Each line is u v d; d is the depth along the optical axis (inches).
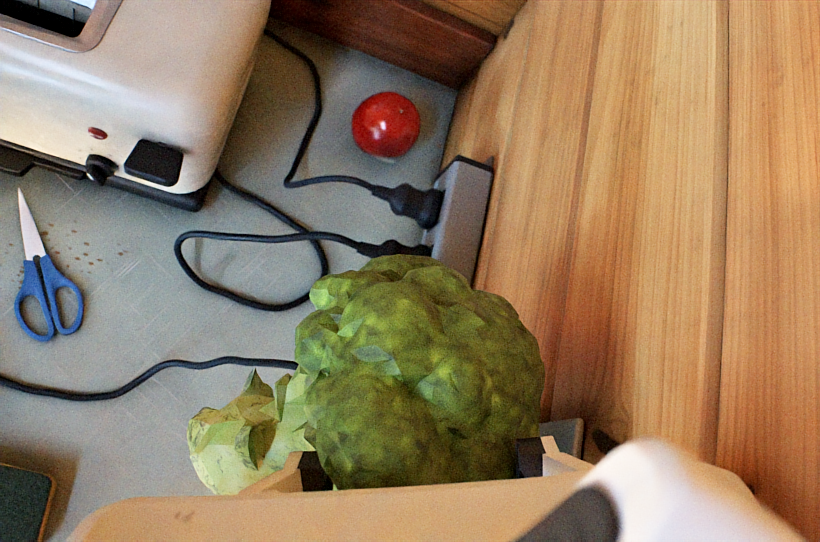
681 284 11.67
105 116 17.23
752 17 12.07
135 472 20.51
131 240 22.37
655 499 3.35
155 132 17.80
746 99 11.54
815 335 8.69
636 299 12.77
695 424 10.26
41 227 20.96
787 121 10.42
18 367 19.56
